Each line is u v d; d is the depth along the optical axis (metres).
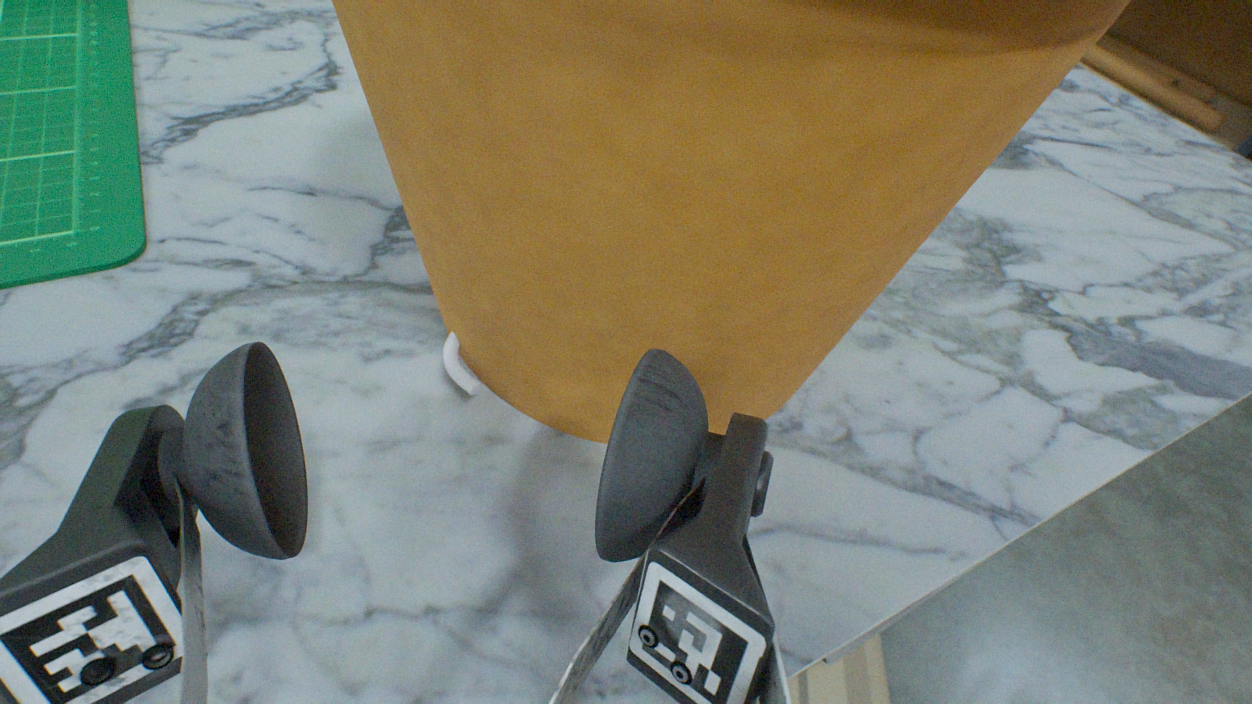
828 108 0.088
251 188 0.240
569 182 0.105
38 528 0.150
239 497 0.096
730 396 0.164
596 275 0.123
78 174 0.228
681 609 0.084
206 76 0.285
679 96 0.087
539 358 0.157
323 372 0.190
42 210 0.214
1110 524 1.096
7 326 0.186
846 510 0.183
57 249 0.204
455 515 0.166
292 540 0.119
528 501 0.171
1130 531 1.092
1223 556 1.084
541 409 0.180
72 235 0.209
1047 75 0.099
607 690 0.144
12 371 0.176
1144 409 0.226
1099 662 0.933
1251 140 1.798
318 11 0.341
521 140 0.102
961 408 0.215
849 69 0.082
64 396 0.173
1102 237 0.298
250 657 0.139
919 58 0.083
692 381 0.112
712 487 0.094
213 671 0.136
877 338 0.232
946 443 0.204
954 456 0.201
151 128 0.255
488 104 0.100
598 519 0.100
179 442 0.106
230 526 0.099
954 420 0.211
